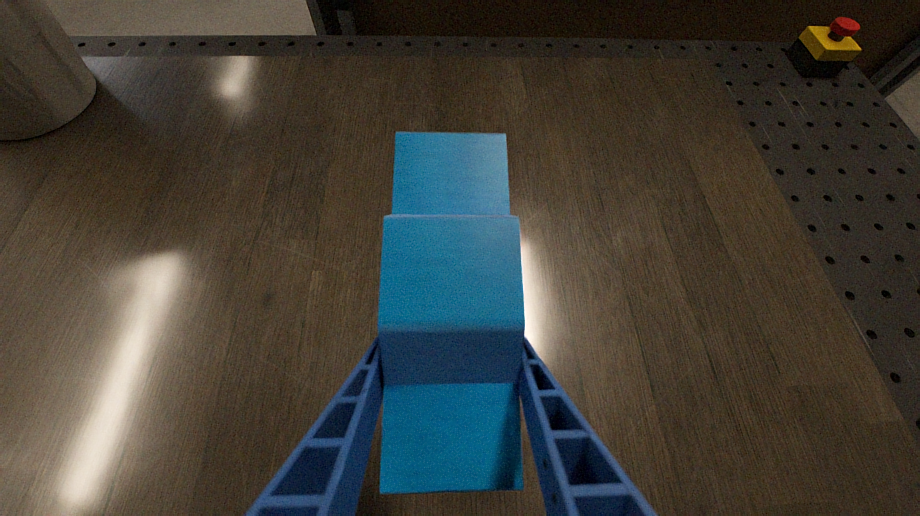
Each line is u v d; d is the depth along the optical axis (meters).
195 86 0.584
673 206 0.509
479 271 0.123
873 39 0.879
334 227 0.472
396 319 0.117
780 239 0.490
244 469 0.344
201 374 0.382
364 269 0.446
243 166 0.512
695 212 0.506
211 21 1.860
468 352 0.123
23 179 0.488
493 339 0.121
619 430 0.373
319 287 0.432
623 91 0.618
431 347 0.121
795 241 0.490
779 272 0.467
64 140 0.522
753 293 0.451
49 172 0.495
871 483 0.358
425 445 0.124
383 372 0.126
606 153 0.550
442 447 0.124
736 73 0.658
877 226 0.515
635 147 0.559
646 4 0.794
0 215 0.460
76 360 0.383
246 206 0.481
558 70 0.637
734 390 0.396
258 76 0.600
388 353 0.122
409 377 0.127
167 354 0.390
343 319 0.416
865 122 0.612
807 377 0.405
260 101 0.573
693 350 0.415
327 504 0.077
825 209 0.520
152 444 0.350
